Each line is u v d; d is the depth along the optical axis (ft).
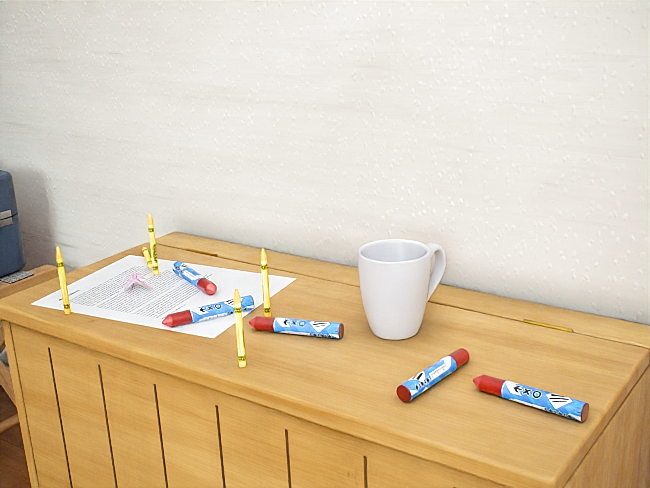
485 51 3.368
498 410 2.712
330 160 3.968
